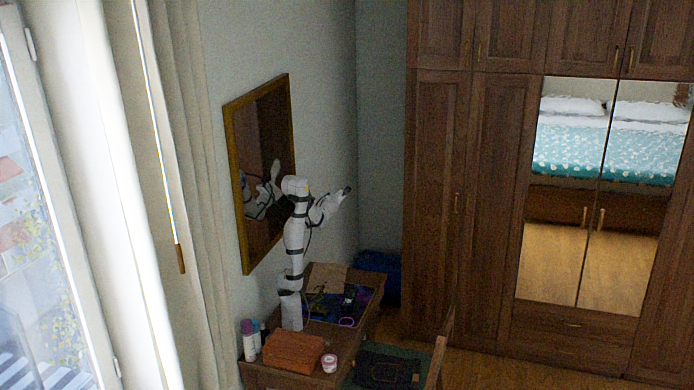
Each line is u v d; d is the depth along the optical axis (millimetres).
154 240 1611
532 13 2565
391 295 3940
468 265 3227
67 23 1402
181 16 1445
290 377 2356
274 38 2415
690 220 2734
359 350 2893
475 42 2690
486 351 3506
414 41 2778
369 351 2839
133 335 1846
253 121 2269
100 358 1823
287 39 2541
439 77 2816
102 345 1824
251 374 2441
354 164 3777
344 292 2853
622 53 2514
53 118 1550
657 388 3221
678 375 3110
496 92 2763
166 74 1443
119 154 1452
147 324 1801
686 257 2817
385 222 3986
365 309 2721
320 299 2675
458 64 2759
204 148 1615
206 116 1645
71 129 1547
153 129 1454
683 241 2788
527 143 2819
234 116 2118
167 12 1442
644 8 2414
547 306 3180
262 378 2430
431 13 2697
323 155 3175
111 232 1671
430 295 3398
